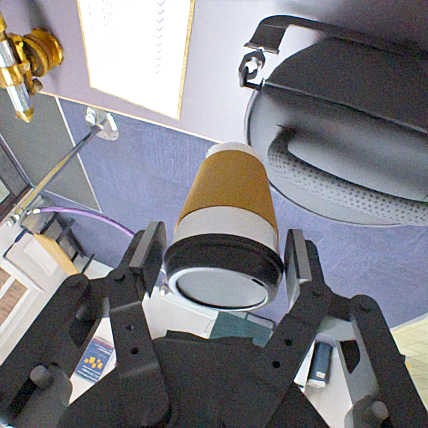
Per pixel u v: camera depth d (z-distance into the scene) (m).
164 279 1.389
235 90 0.500
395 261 2.071
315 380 3.724
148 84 0.547
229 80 0.488
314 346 4.236
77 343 0.112
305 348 0.085
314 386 3.934
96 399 0.078
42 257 3.850
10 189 3.121
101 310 0.118
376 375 0.082
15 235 3.327
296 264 0.124
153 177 2.338
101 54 0.524
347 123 0.220
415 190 0.239
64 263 3.981
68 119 2.127
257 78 0.467
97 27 0.480
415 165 0.219
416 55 0.314
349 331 0.106
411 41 0.335
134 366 0.081
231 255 0.128
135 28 0.460
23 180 3.270
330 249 2.251
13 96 0.524
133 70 0.532
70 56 0.557
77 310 0.107
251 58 0.310
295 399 0.078
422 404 0.074
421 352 3.214
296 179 0.232
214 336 3.752
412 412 0.072
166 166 2.170
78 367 3.859
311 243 0.142
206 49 0.456
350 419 0.080
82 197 3.089
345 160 0.243
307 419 0.073
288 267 0.140
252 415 0.068
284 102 0.228
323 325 0.111
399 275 2.186
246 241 0.131
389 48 0.327
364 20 0.343
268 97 0.230
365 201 0.215
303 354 0.084
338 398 3.372
